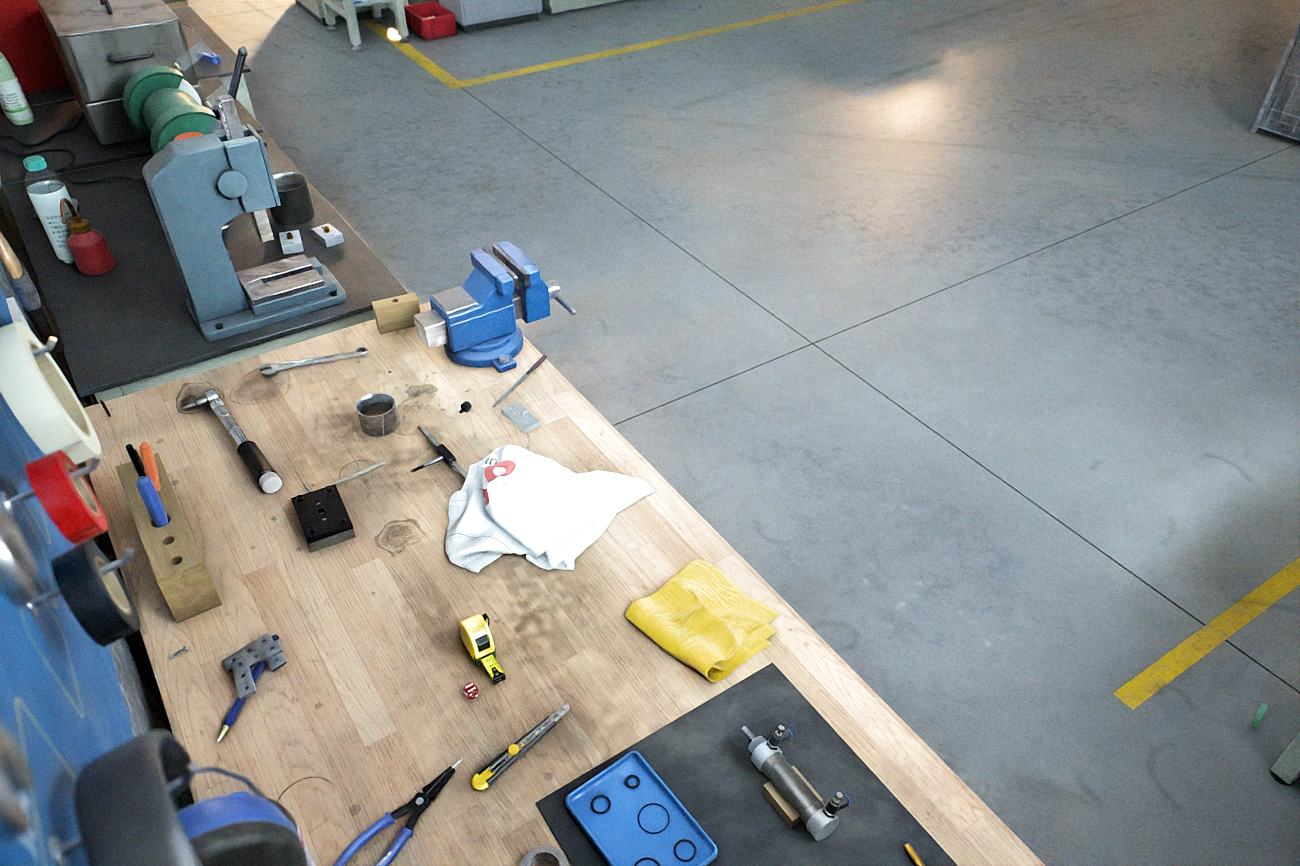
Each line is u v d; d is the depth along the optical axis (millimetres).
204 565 1222
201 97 2457
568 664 1203
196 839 490
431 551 1348
